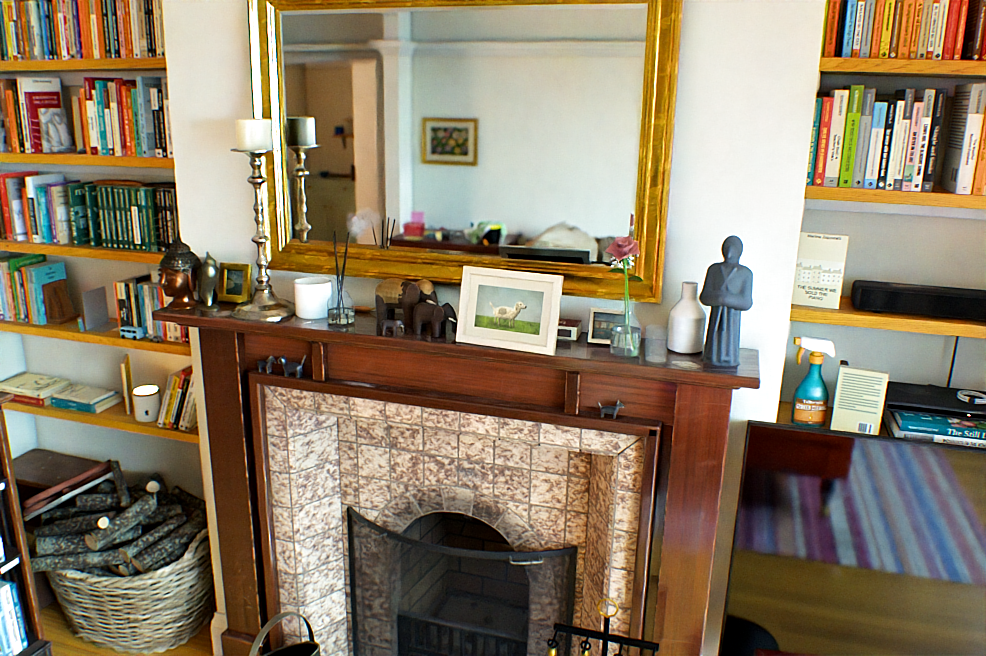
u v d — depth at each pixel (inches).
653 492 72.10
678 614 74.69
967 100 66.96
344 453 88.73
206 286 78.35
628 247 62.19
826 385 83.14
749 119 64.79
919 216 76.15
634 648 76.99
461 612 84.23
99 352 112.38
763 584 72.32
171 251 78.38
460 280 74.97
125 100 91.27
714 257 68.61
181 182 82.97
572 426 72.74
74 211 98.97
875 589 69.24
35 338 115.54
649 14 64.36
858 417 73.47
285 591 90.04
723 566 76.01
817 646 72.33
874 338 80.42
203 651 100.79
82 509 100.04
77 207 99.36
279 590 90.28
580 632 73.46
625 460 73.12
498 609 102.22
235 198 81.49
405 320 74.15
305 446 85.70
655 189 67.71
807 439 67.59
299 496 86.59
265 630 82.20
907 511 66.59
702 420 68.96
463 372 76.26
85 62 91.01
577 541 82.78
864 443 66.21
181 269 77.91
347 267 78.42
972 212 73.94
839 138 69.88
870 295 73.19
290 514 86.82
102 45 91.35
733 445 72.54
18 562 89.96
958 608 67.42
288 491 86.03
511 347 67.89
